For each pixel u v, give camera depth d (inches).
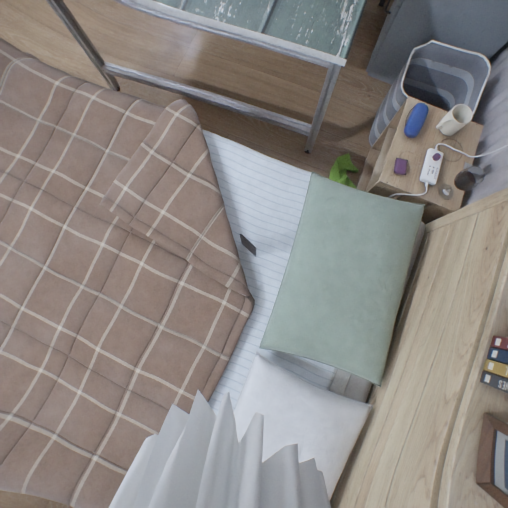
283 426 37.32
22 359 42.29
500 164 43.45
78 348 42.49
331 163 69.82
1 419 41.12
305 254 40.70
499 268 28.43
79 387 41.76
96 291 43.57
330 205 41.49
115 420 41.17
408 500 27.85
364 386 43.03
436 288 37.69
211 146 47.22
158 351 42.43
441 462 26.14
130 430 40.99
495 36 55.00
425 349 34.81
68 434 40.84
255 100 72.00
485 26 54.10
